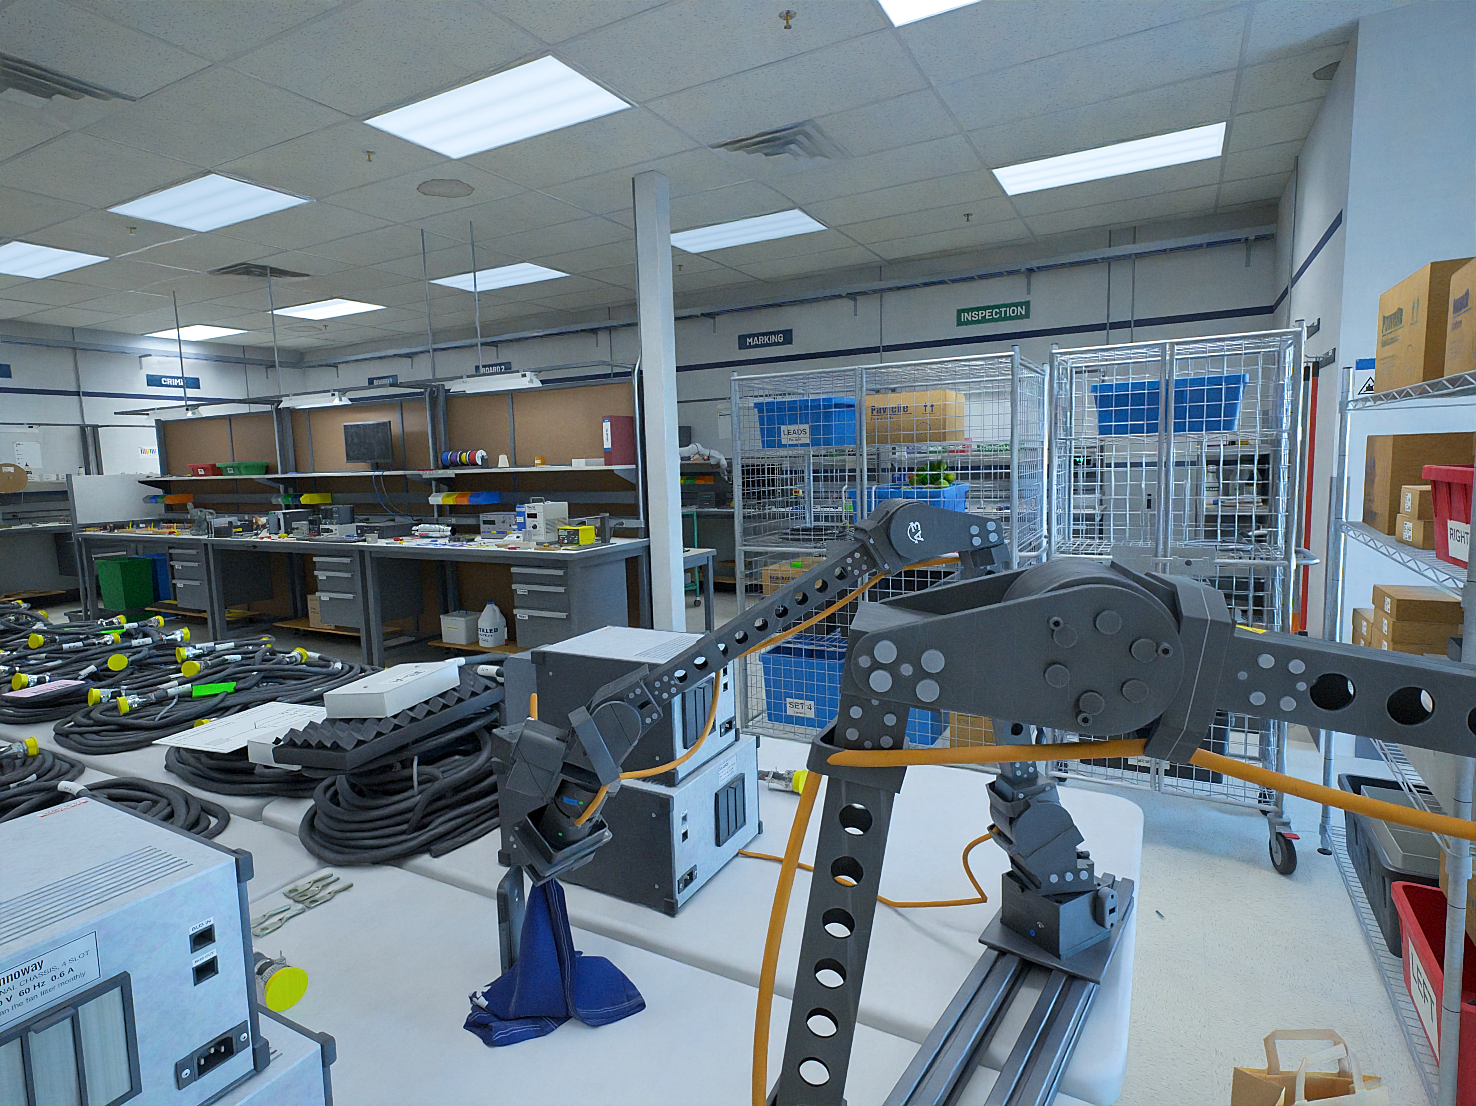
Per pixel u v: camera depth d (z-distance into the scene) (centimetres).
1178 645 31.5
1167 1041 186.9
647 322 471.9
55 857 61.9
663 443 475.6
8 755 167.8
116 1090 54.3
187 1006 58.3
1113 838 132.0
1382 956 200.3
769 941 38.3
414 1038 91.2
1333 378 346.6
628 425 481.5
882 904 114.7
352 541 525.6
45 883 58.1
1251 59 353.5
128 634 304.7
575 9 295.4
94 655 260.9
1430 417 324.5
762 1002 38.7
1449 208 315.4
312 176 455.1
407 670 151.2
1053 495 279.9
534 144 417.9
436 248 611.0
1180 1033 189.3
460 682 157.1
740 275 732.1
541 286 752.2
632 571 505.5
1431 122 315.4
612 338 865.2
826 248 646.3
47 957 51.2
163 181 457.8
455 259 645.0
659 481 479.9
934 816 141.6
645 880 114.9
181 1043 58.1
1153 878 256.1
